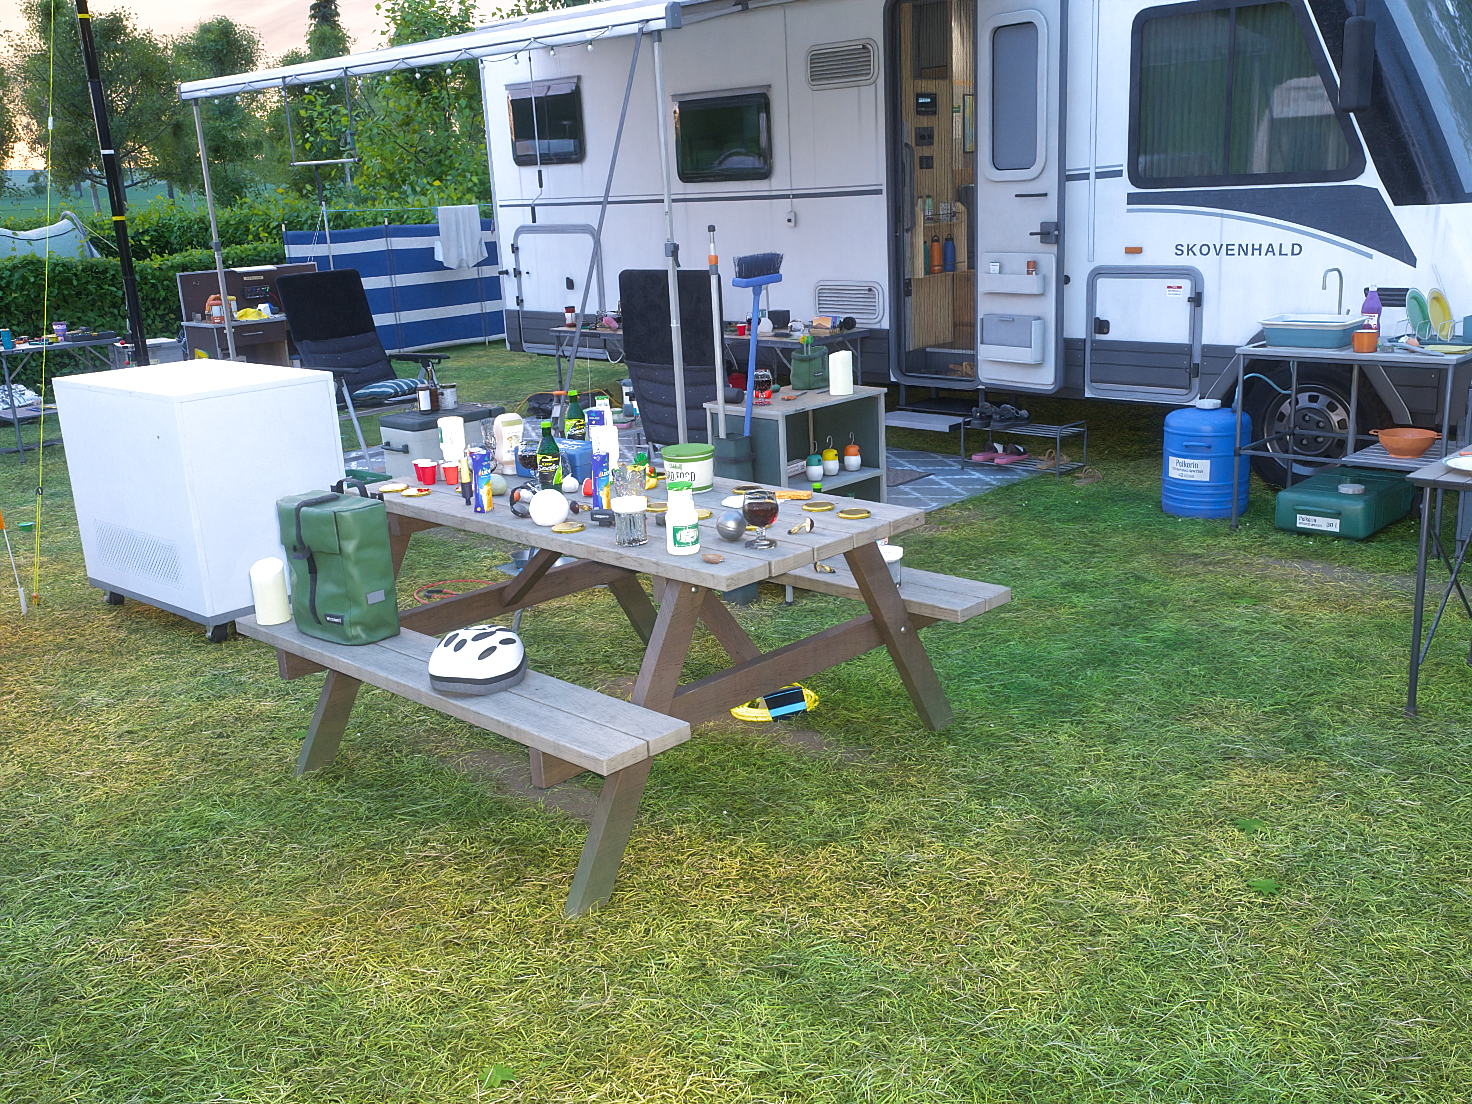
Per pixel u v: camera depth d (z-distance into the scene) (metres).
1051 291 6.922
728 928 3.056
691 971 2.900
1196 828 3.404
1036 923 3.017
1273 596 5.082
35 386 11.574
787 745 4.004
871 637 3.818
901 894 3.141
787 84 8.022
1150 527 6.133
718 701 3.416
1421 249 5.876
